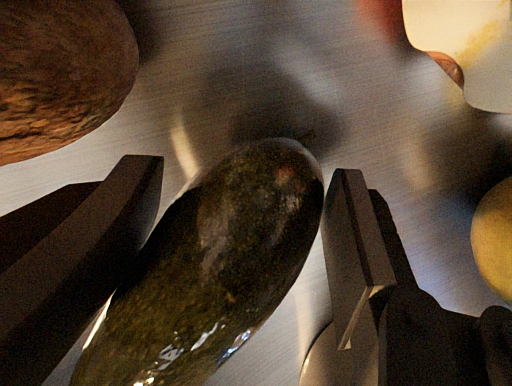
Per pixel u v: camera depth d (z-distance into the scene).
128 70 0.070
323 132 0.112
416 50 0.117
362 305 0.067
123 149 0.090
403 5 0.084
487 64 0.092
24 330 0.050
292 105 0.105
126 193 0.065
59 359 0.065
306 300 0.131
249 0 0.092
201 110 0.095
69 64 0.059
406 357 0.054
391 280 0.067
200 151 0.098
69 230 0.058
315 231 0.088
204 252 0.067
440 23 0.087
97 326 0.068
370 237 0.075
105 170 0.090
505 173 0.155
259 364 0.131
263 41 0.096
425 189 0.138
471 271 0.168
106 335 0.066
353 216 0.079
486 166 0.149
